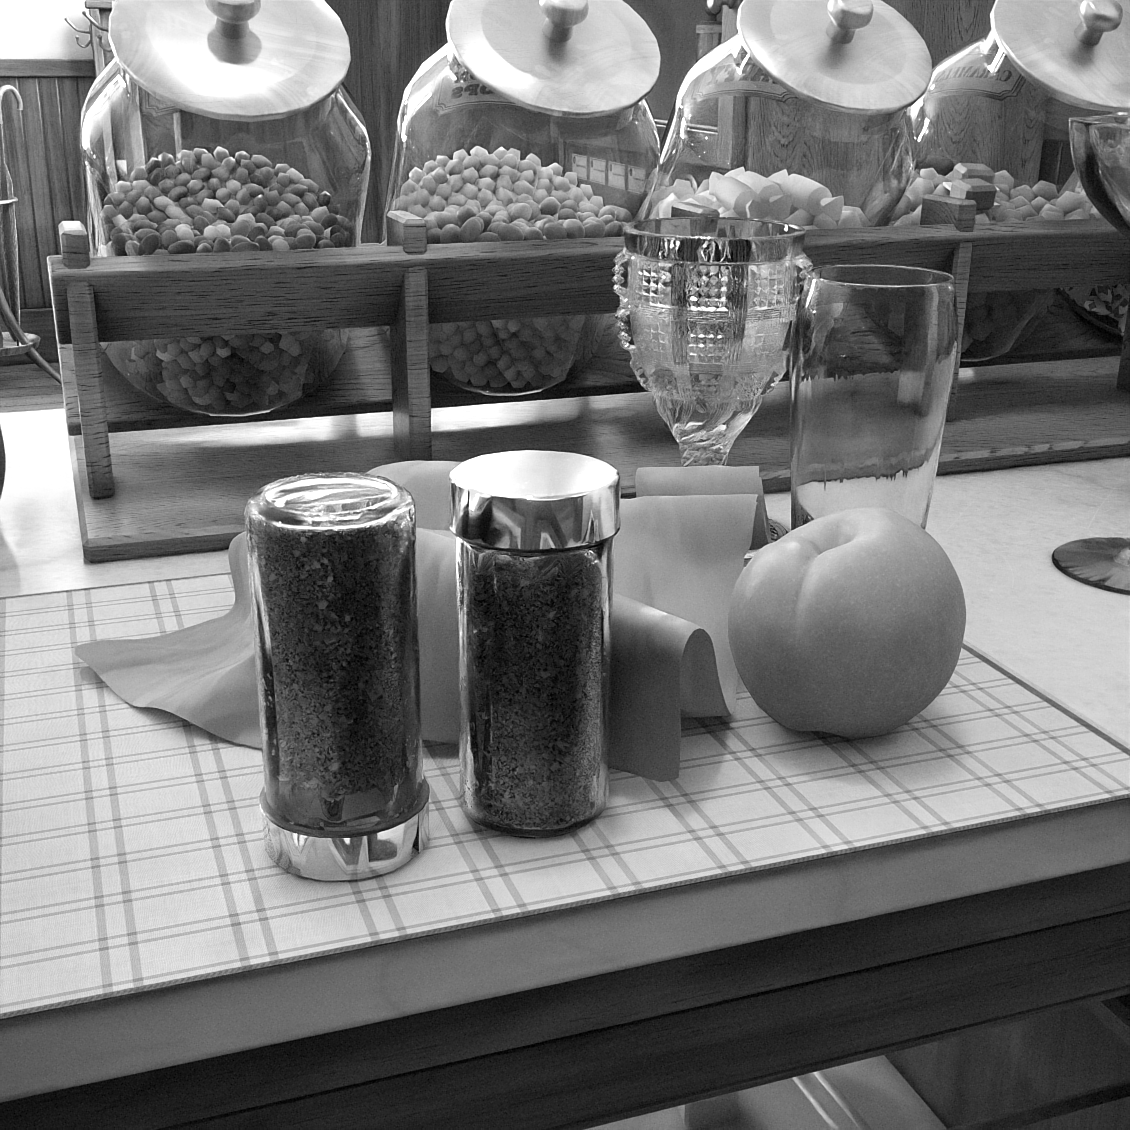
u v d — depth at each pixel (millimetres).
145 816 448
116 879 414
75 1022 367
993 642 585
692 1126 928
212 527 680
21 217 5104
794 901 436
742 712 521
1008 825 456
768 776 475
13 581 643
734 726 510
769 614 471
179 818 447
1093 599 631
